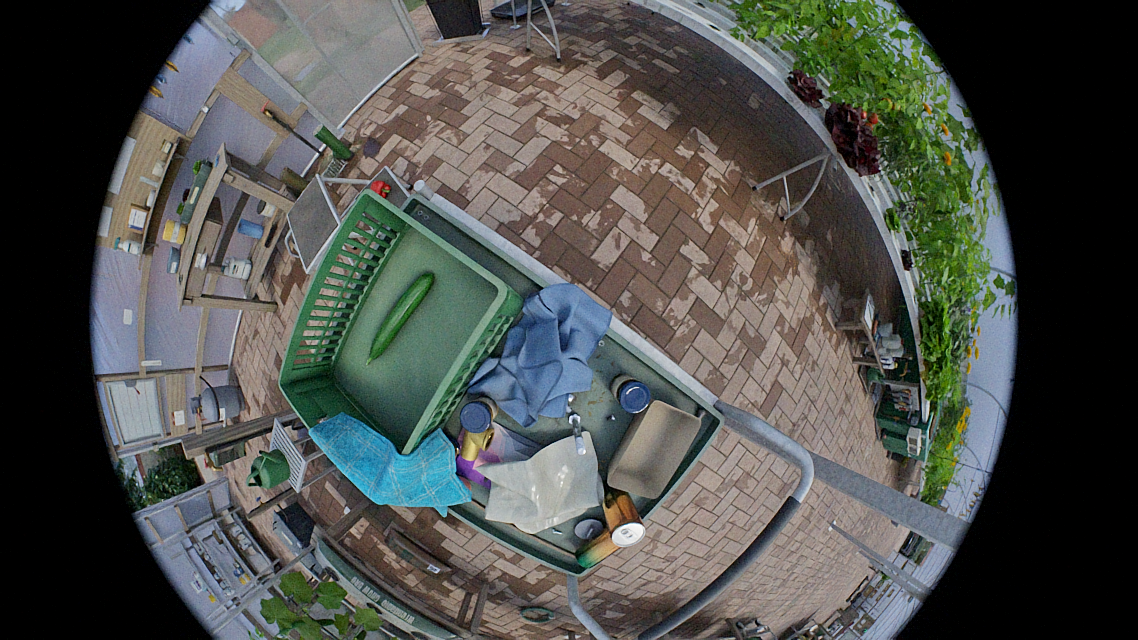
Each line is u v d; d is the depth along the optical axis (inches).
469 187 47.73
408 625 22.49
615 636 42.97
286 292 47.33
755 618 41.33
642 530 12.13
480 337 11.91
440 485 14.79
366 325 17.98
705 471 45.42
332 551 25.64
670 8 19.65
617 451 17.14
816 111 19.17
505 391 16.66
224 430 18.79
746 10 15.47
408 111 48.79
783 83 19.20
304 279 47.47
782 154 48.06
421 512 45.41
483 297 17.99
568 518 17.39
